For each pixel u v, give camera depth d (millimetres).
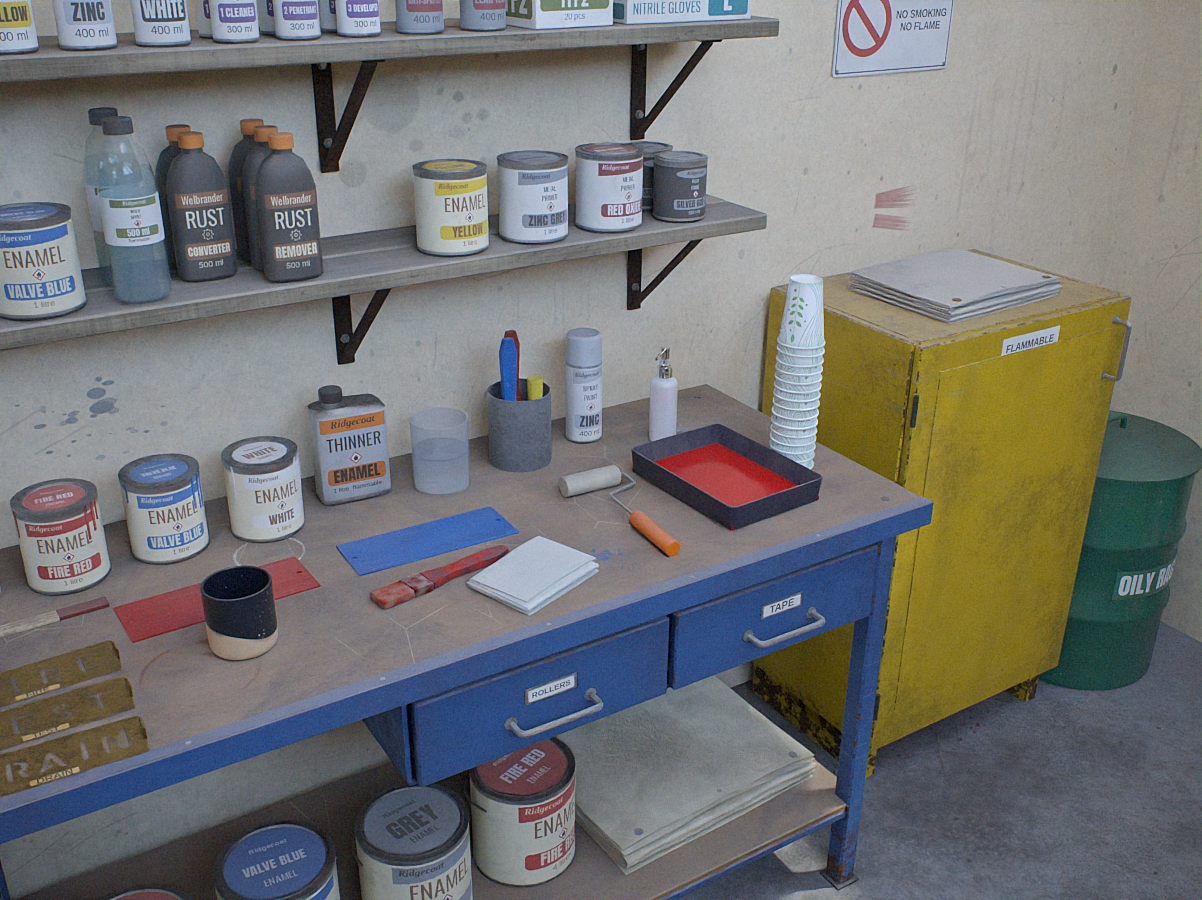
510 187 1840
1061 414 2413
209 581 1536
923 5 2408
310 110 1826
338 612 1634
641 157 1922
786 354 1971
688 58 2158
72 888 1994
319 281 1682
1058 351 2331
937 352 2139
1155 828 2436
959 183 2657
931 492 2274
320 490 1913
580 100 2070
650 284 2201
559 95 2045
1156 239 2923
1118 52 2788
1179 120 2808
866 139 2461
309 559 1765
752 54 2231
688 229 1994
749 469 2042
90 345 1776
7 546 1816
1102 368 2432
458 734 1616
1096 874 2318
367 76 1668
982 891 2275
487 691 1616
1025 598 2589
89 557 1668
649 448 2054
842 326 2271
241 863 1795
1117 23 2749
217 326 1869
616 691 1752
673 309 2348
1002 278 2363
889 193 2552
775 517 1901
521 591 1653
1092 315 2352
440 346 2096
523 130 2032
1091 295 2400
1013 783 2557
